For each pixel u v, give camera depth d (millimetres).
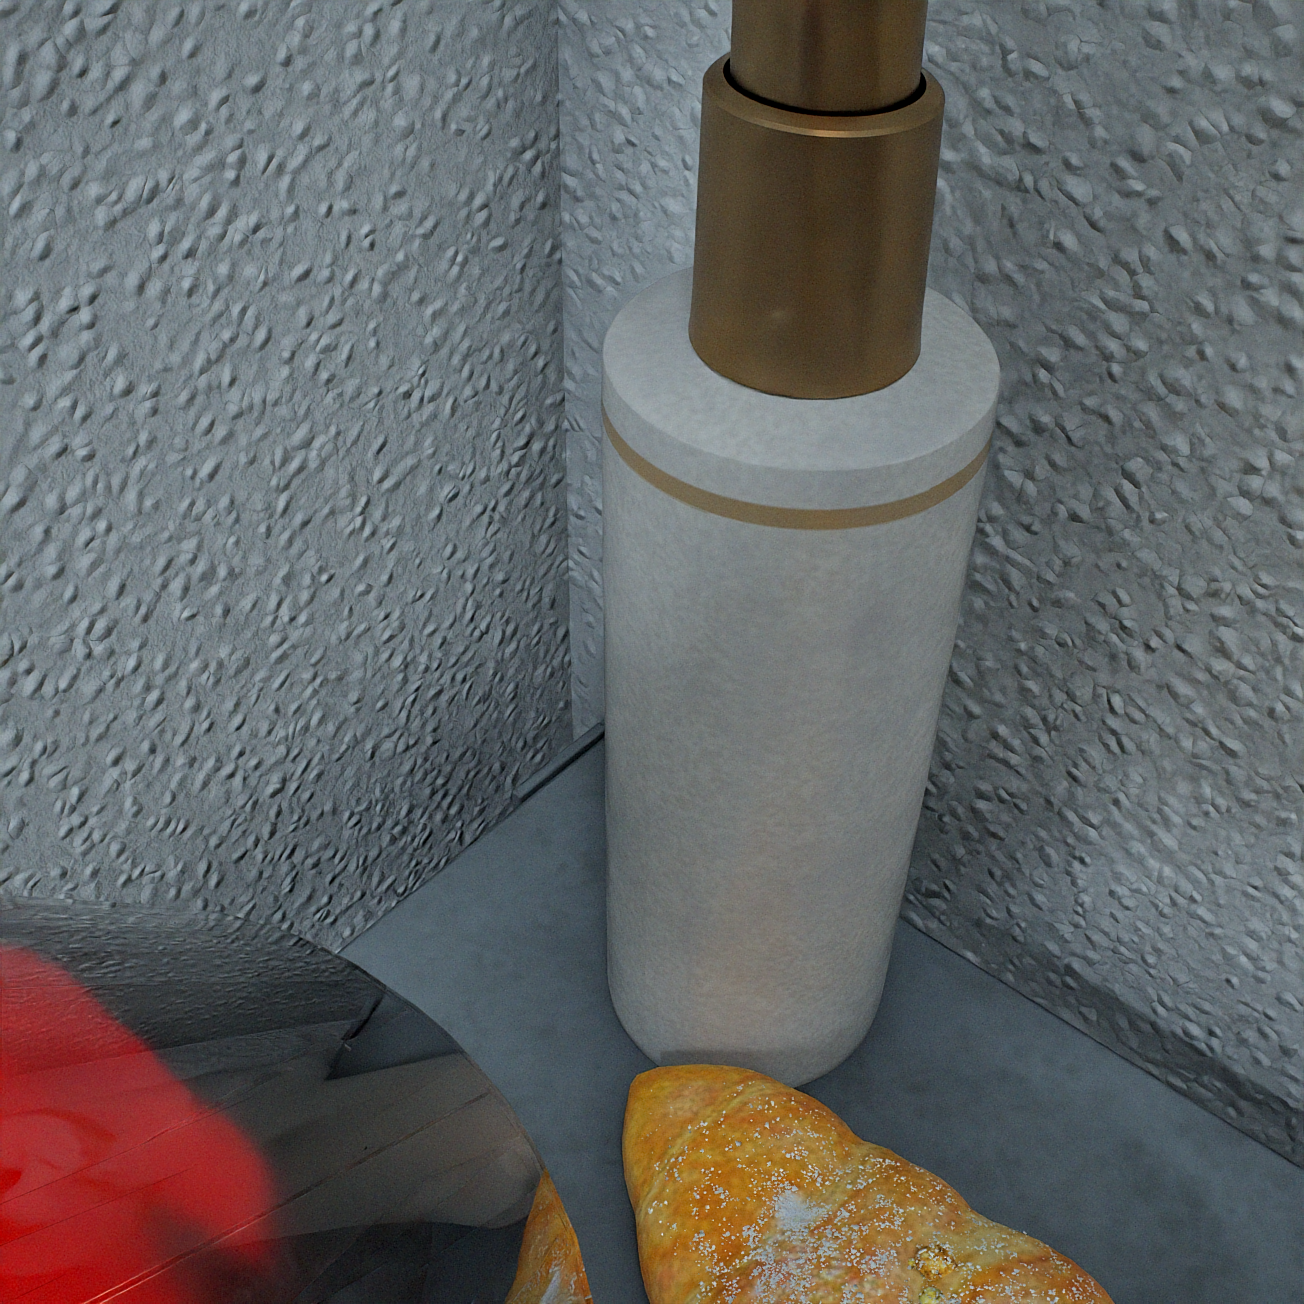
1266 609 261
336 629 335
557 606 396
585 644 405
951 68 248
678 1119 272
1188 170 229
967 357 221
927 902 366
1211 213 230
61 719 285
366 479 320
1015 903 345
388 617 346
